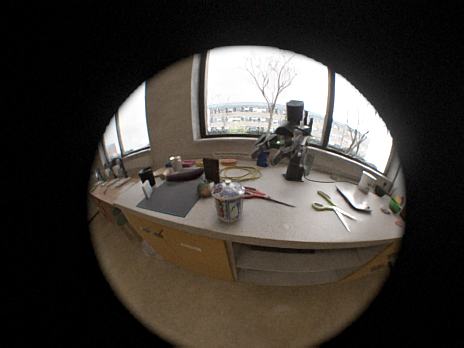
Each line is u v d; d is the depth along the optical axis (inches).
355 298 20.47
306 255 23.65
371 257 15.79
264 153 24.03
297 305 25.22
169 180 17.73
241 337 17.39
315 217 12.33
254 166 26.31
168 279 29.71
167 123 25.36
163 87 16.44
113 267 23.24
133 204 12.83
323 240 9.52
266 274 31.70
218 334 17.60
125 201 13.36
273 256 23.92
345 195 16.23
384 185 22.92
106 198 21.50
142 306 17.43
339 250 23.58
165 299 23.27
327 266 20.46
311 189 18.30
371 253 16.24
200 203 13.79
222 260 17.92
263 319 22.45
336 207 14.18
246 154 29.81
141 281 25.17
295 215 12.58
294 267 21.39
